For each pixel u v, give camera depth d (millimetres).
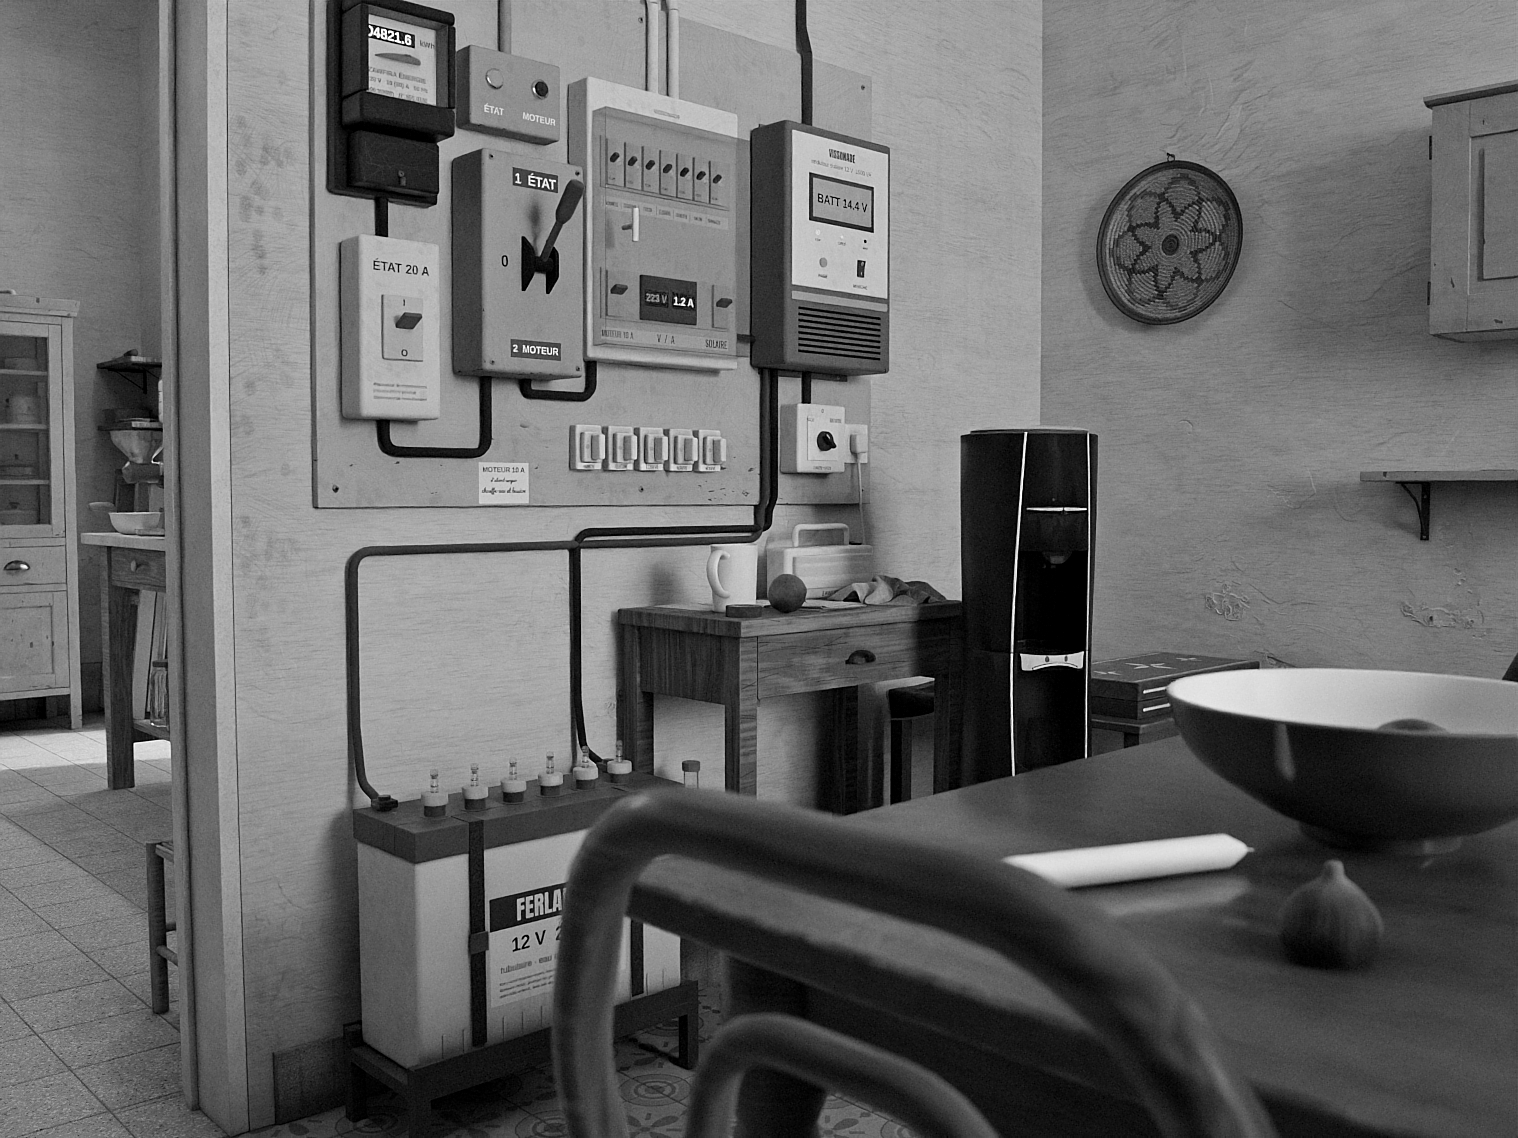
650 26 2478
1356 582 2849
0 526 5390
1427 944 687
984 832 925
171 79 2046
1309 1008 602
